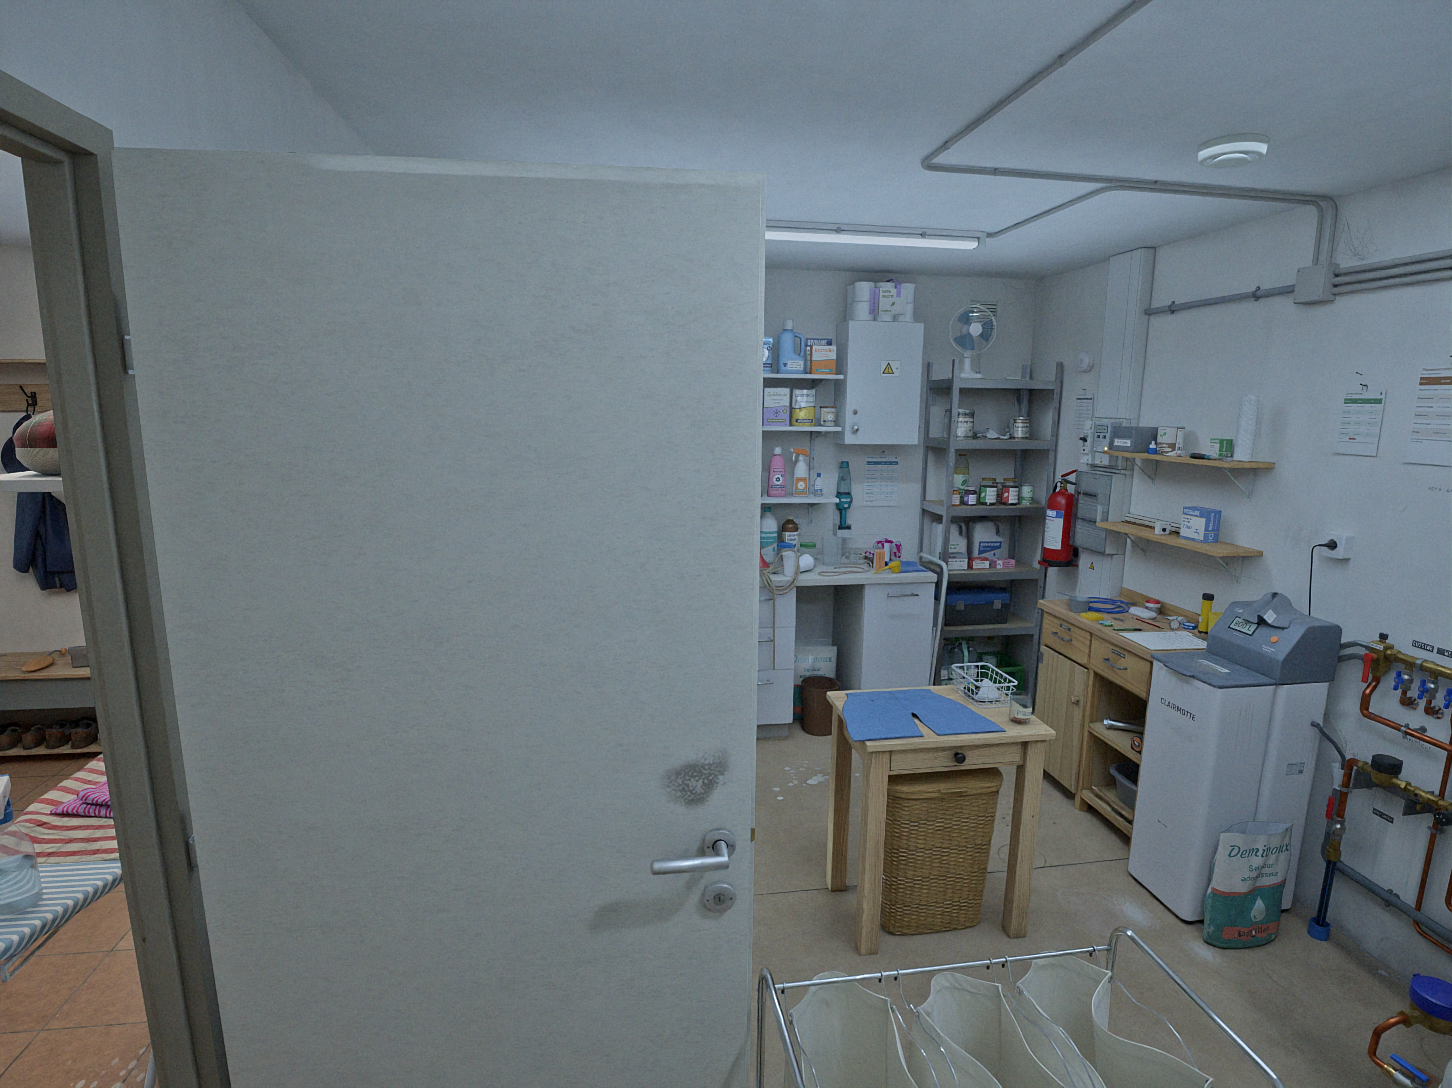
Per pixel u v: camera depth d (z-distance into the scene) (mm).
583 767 1176
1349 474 2520
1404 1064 1576
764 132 2040
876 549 4273
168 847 1149
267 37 1497
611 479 1102
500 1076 1255
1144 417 3502
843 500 4310
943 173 2379
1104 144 2083
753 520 1141
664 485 1114
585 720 1163
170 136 1153
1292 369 2727
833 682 4200
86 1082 1933
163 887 1147
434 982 1209
